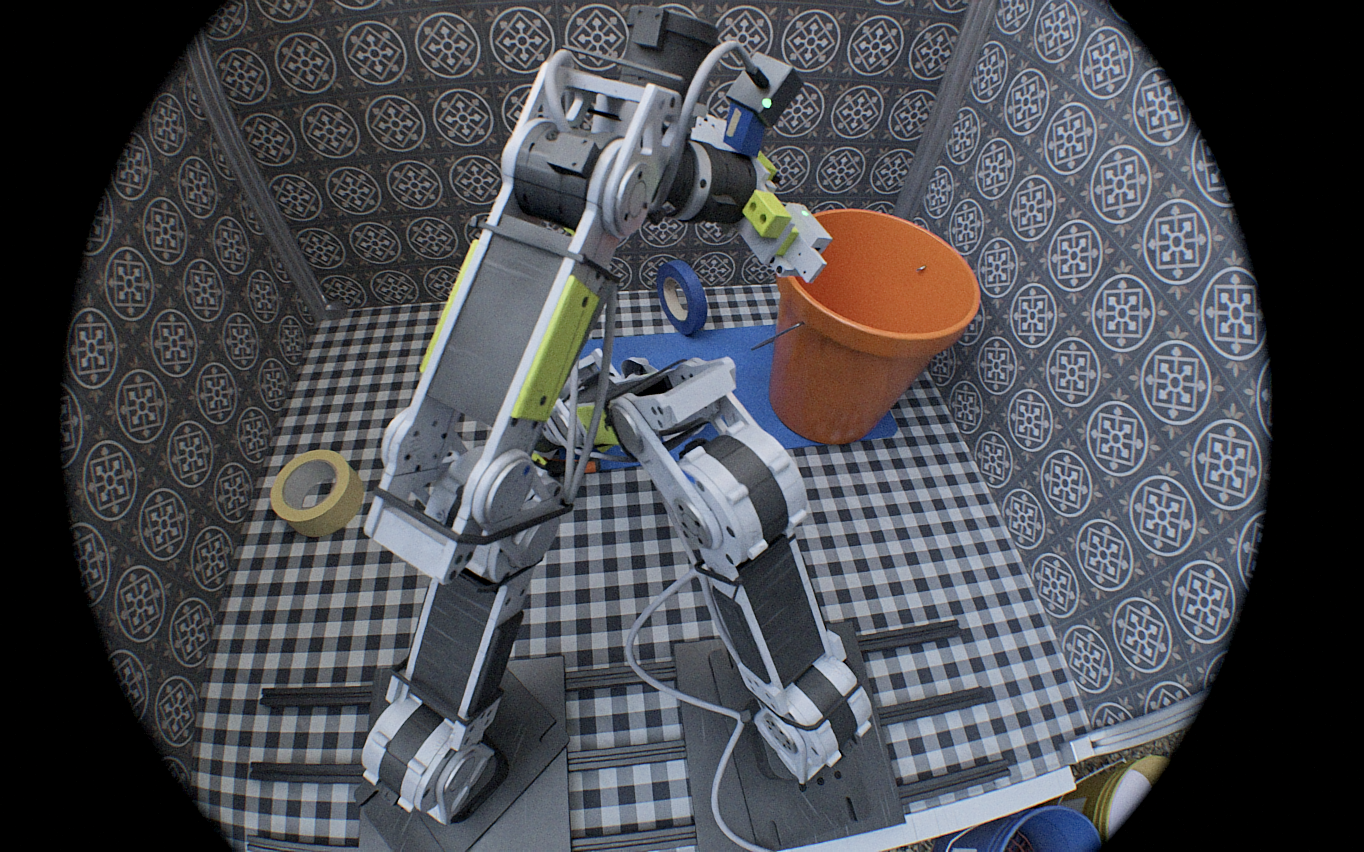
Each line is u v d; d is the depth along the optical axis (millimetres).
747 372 915
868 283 810
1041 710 603
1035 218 650
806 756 443
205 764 520
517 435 303
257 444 760
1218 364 423
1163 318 483
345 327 952
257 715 565
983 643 655
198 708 558
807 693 426
